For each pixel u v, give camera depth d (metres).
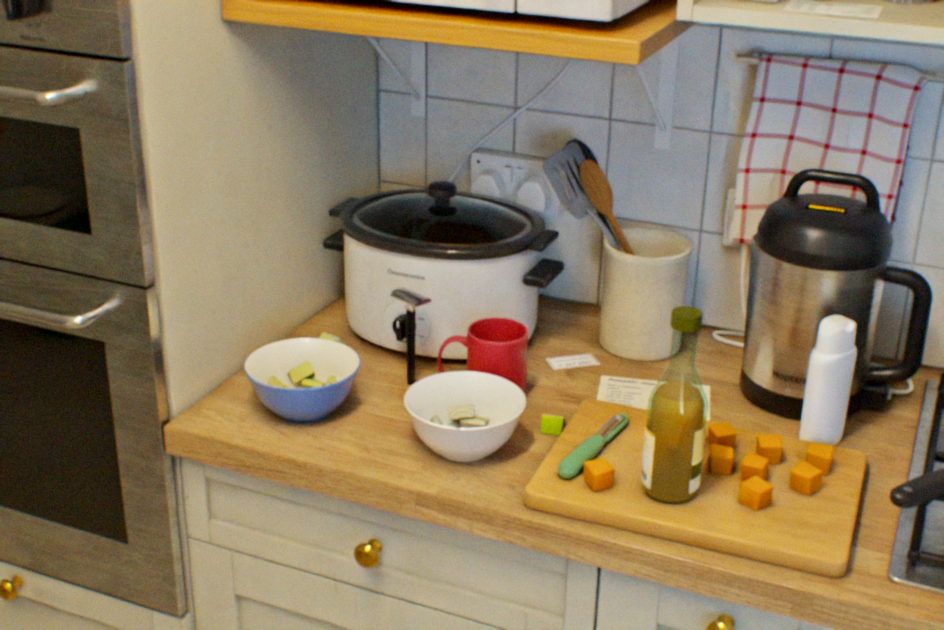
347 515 1.538
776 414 1.616
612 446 1.493
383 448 1.522
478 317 1.695
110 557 1.697
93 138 1.428
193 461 1.601
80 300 1.535
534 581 1.457
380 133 1.976
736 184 1.765
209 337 1.627
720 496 1.394
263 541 1.605
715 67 1.719
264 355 1.621
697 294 1.859
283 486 1.553
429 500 1.431
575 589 1.427
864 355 1.586
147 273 1.478
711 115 1.748
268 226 1.714
